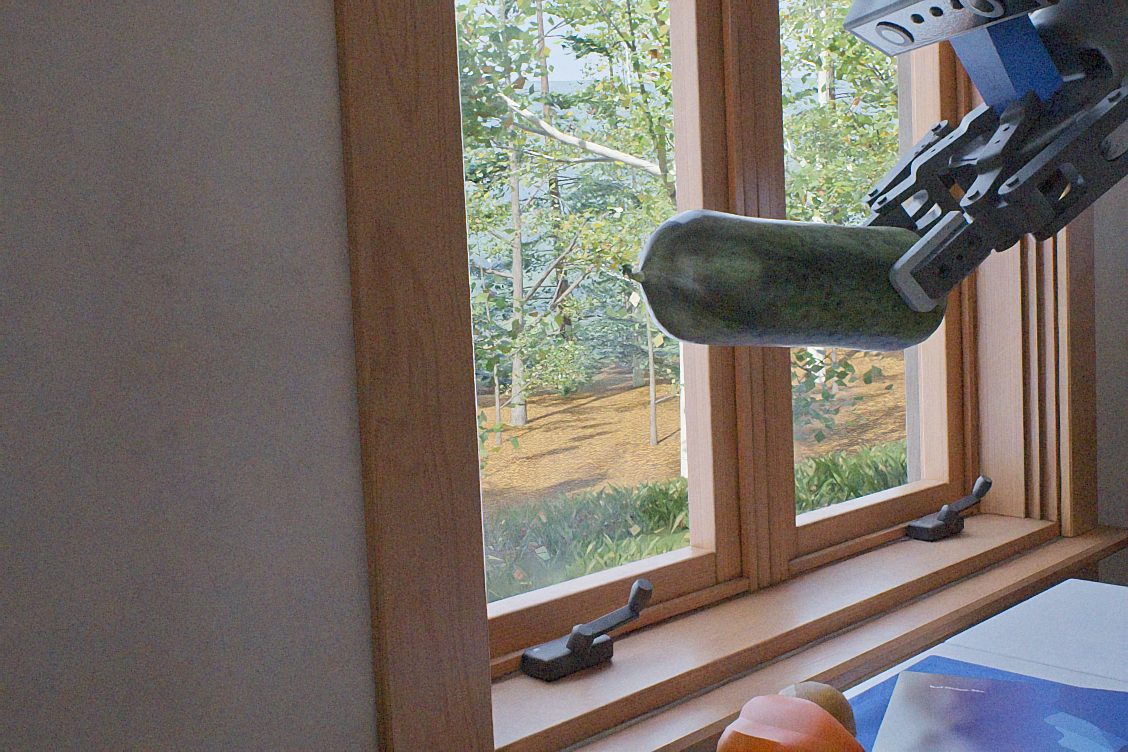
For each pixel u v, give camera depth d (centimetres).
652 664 96.7
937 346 150.8
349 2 68.3
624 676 94.0
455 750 75.1
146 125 61.4
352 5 68.5
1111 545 143.6
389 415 70.9
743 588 117.6
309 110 68.4
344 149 69.6
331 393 69.9
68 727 59.1
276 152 66.9
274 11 66.7
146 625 61.9
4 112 56.4
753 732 58.7
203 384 64.0
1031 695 79.0
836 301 40.8
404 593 72.0
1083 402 147.0
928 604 118.5
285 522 67.8
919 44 47.4
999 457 151.3
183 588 63.4
